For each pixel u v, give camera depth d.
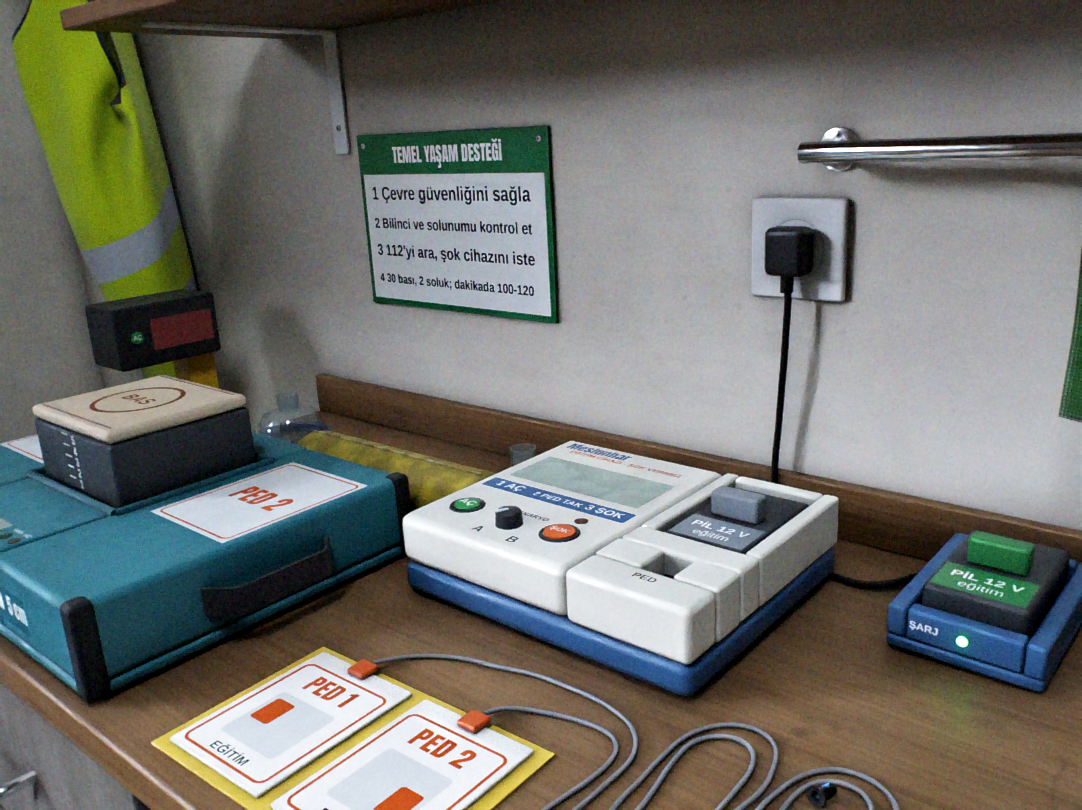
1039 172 0.661
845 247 0.760
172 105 1.371
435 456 1.086
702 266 0.858
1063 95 0.640
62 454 0.828
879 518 0.792
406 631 0.707
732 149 0.810
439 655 0.666
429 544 0.727
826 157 0.695
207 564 0.678
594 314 0.955
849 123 0.739
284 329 1.328
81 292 1.712
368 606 0.747
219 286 1.412
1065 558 0.663
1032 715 0.572
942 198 0.708
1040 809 0.496
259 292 1.346
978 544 0.651
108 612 0.627
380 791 0.527
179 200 1.425
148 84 1.400
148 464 0.786
